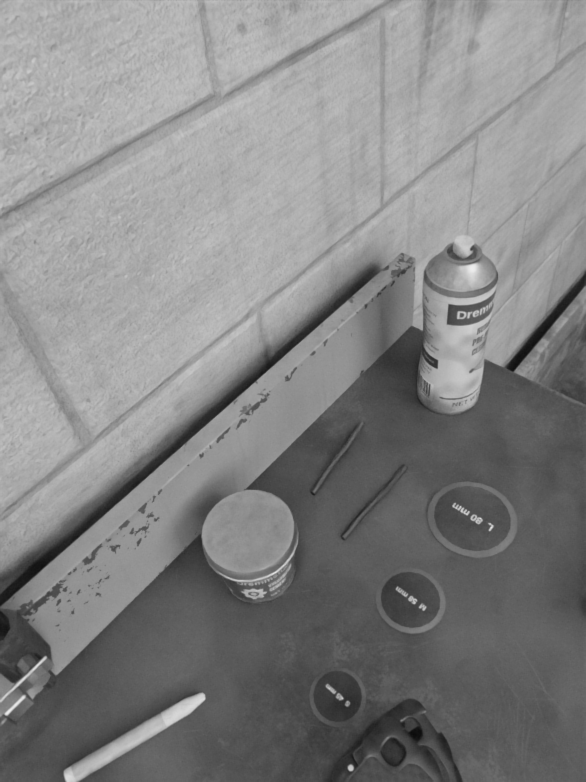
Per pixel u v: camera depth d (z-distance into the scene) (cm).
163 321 53.4
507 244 107.1
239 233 55.9
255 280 60.3
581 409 68.0
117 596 56.3
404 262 71.5
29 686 45.8
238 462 62.0
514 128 89.4
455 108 74.6
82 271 45.2
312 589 57.6
